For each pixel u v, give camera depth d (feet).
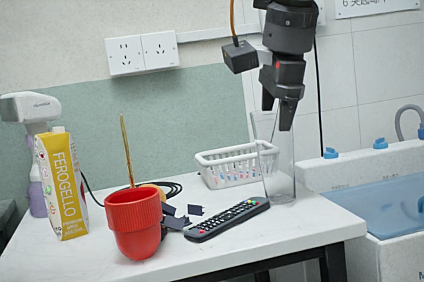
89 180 3.863
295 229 2.450
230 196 3.187
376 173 3.848
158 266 2.236
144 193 2.454
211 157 3.711
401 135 4.192
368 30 4.218
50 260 2.504
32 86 3.665
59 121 3.746
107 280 2.171
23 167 3.734
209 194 3.305
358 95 4.285
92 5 3.681
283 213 2.713
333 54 4.175
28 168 3.743
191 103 3.964
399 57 4.324
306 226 2.469
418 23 4.319
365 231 2.439
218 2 3.898
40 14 3.607
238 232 2.521
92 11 3.688
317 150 4.269
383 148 3.888
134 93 3.847
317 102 4.204
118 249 2.522
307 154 4.253
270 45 2.584
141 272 2.203
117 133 3.861
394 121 4.202
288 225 2.519
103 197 3.629
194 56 3.915
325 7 4.098
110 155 3.873
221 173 3.675
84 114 3.782
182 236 2.578
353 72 4.242
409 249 2.800
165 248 2.444
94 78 3.761
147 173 3.963
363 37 4.217
